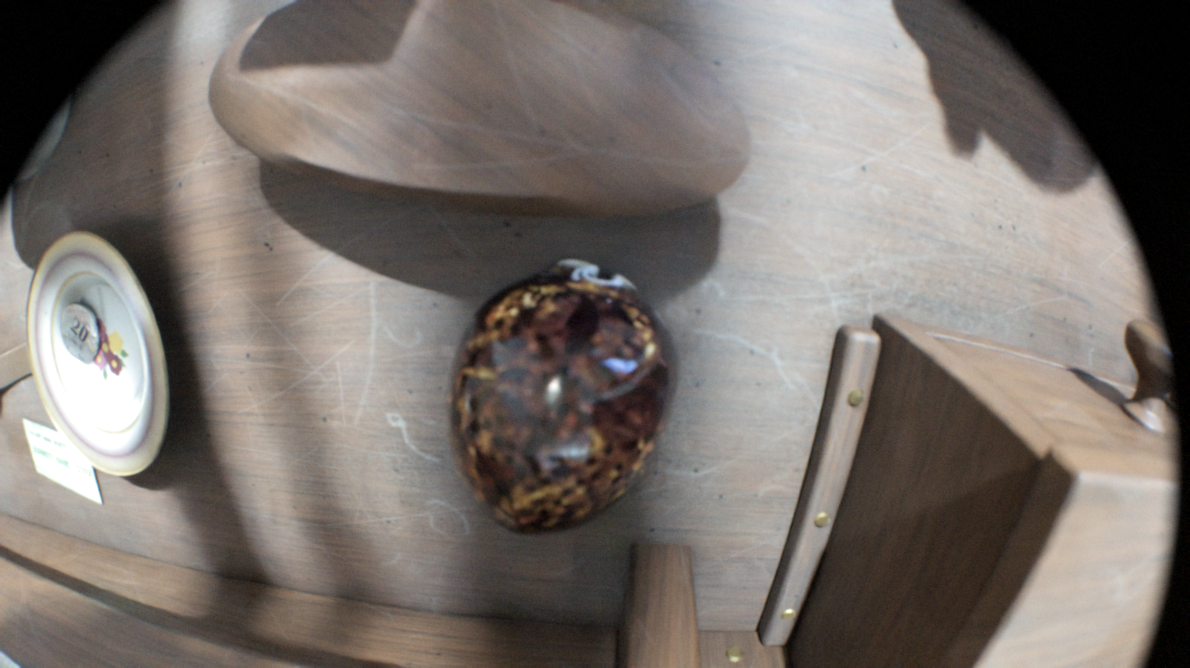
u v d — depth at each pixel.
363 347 0.170
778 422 0.171
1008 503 0.082
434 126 0.102
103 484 0.218
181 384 0.183
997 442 0.087
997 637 0.075
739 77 0.118
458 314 0.163
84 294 0.158
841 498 0.171
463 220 0.148
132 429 0.178
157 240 0.152
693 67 0.094
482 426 0.134
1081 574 0.065
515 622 0.223
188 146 0.134
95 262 0.139
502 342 0.132
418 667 0.200
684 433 0.176
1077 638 0.074
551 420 0.126
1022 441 0.078
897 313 0.147
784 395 0.166
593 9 0.088
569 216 0.117
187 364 0.178
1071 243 0.119
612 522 0.196
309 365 0.175
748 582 0.205
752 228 0.141
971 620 0.084
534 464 0.129
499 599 0.221
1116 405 0.105
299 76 0.095
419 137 0.104
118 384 0.179
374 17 0.088
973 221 0.126
